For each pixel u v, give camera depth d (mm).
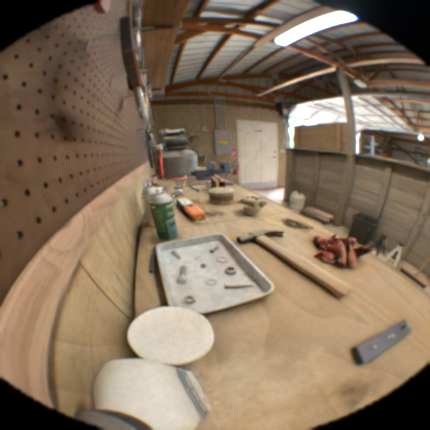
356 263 333
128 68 99
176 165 1958
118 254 329
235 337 206
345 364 95
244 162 3894
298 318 224
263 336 201
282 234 521
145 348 141
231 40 1166
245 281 335
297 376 106
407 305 146
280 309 253
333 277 281
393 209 1289
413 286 183
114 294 237
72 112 125
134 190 687
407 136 3618
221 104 3252
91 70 127
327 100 2279
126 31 52
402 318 124
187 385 71
